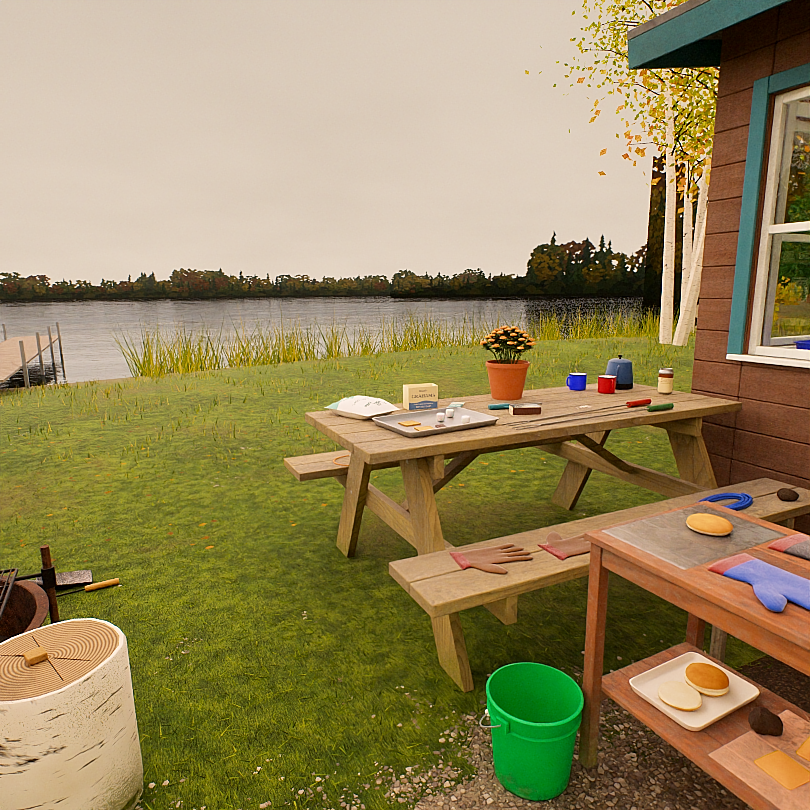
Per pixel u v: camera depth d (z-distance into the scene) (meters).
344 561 2.785
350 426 2.236
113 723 1.383
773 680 1.915
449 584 1.663
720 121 2.691
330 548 2.926
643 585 1.341
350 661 2.034
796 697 1.835
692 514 1.576
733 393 2.763
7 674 1.320
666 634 2.175
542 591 2.492
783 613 1.095
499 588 1.642
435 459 1.987
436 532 1.979
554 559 1.810
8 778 1.253
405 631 2.210
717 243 2.762
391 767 1.581
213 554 2.873
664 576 1.264
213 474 4.075
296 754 1.628
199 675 1.968
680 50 2.852
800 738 1.355
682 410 2.469
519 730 1.426
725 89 2.655
